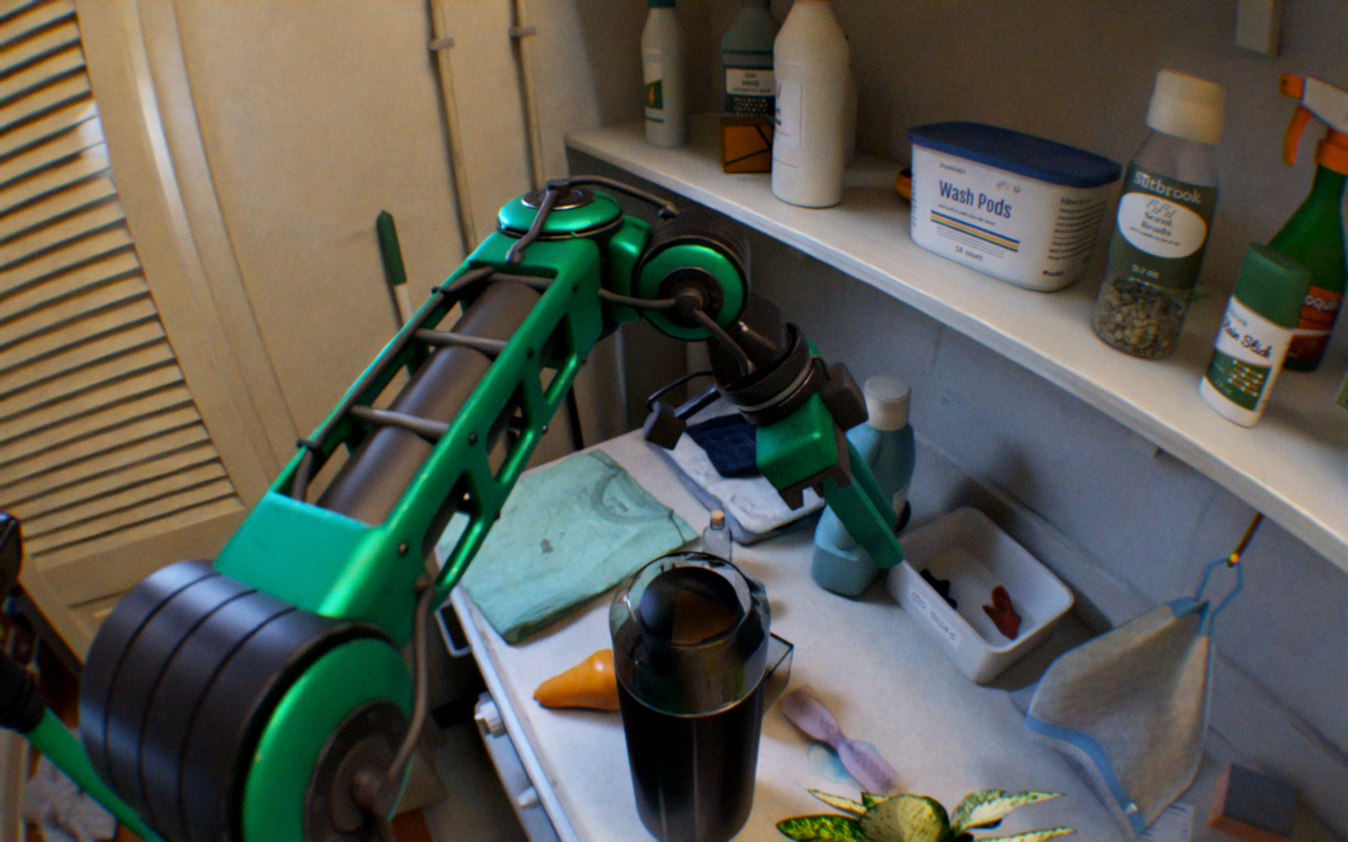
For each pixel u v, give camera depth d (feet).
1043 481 2.645
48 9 1.548
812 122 2.126
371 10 2.735
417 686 0.702
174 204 2.435
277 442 3.329
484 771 4.982
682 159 2.927
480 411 0.936
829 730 2.195
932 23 2.382
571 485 3.401
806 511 3.073
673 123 3.050
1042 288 1.689
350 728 0.609
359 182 3.112
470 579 2.894
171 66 2.250
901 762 2.132
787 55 2.048
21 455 2.204
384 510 0.838
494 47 3.130
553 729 2.327
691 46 3.665
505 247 1.238
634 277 1.329
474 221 3.536
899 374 3.279
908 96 2.641
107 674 0.536
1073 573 2.532
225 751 0.495
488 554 3.017
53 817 3.764
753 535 3.050
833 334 3.648
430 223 3.412
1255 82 1.394
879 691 2.391
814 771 2.140
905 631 2.615
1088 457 2.403
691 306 1.275
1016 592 2.678
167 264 2.224
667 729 1.449
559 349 1.304
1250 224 1.572
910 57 2.549
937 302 1.682
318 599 0.680
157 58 2.197
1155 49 1.647
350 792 0.608
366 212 3.203
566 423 4.502
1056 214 1.557
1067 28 1.894
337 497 0.832
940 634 2.494
